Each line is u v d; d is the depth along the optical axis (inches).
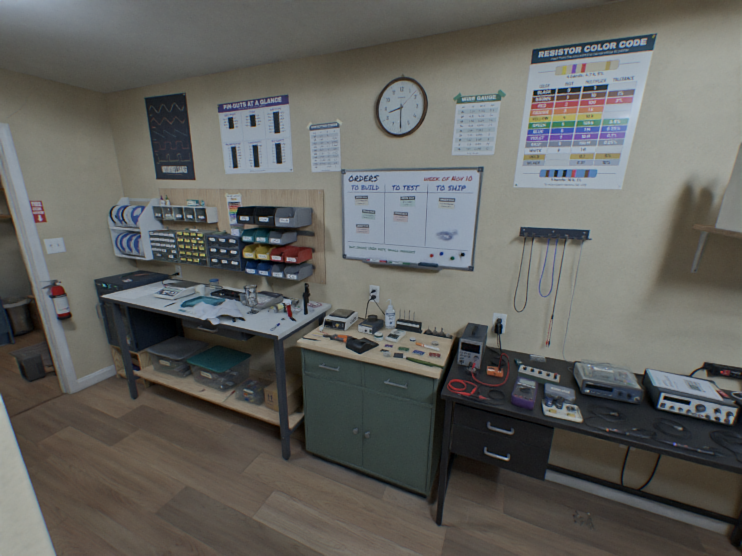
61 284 102.07
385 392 67.69
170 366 109.52
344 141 77.56
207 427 93.17
